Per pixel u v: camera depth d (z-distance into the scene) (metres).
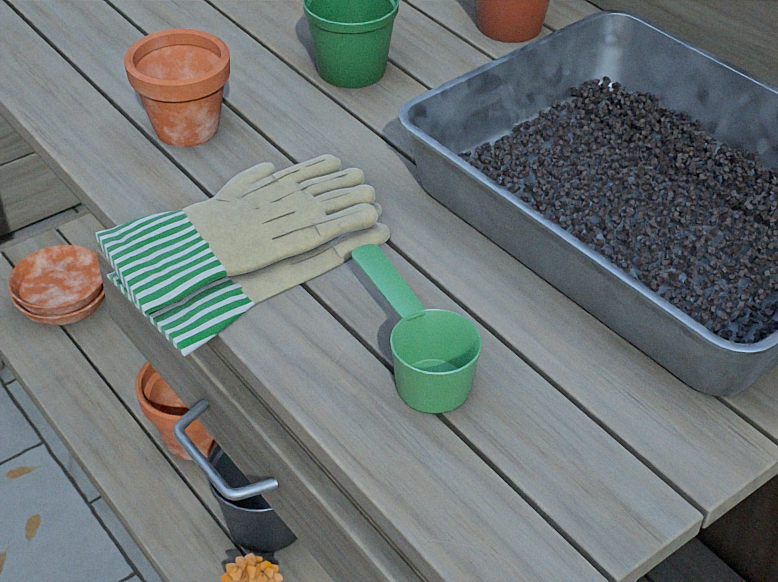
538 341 0.815
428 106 0.918
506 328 0.824
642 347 0.799
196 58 0.981
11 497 1.745
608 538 0.695
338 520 0.790
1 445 1.817
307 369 0.792
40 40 1.096
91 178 0.943
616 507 0.712
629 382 0.787
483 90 0.951
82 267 1.731
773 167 0.932
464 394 0.762
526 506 0.711
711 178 0.933
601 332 0.822
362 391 0.778
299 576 1.375
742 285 0.854
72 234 1.823
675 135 0.969
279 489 0.864
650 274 0.851
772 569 1.357
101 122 1.001
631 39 1.016
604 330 0.824
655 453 0.743
